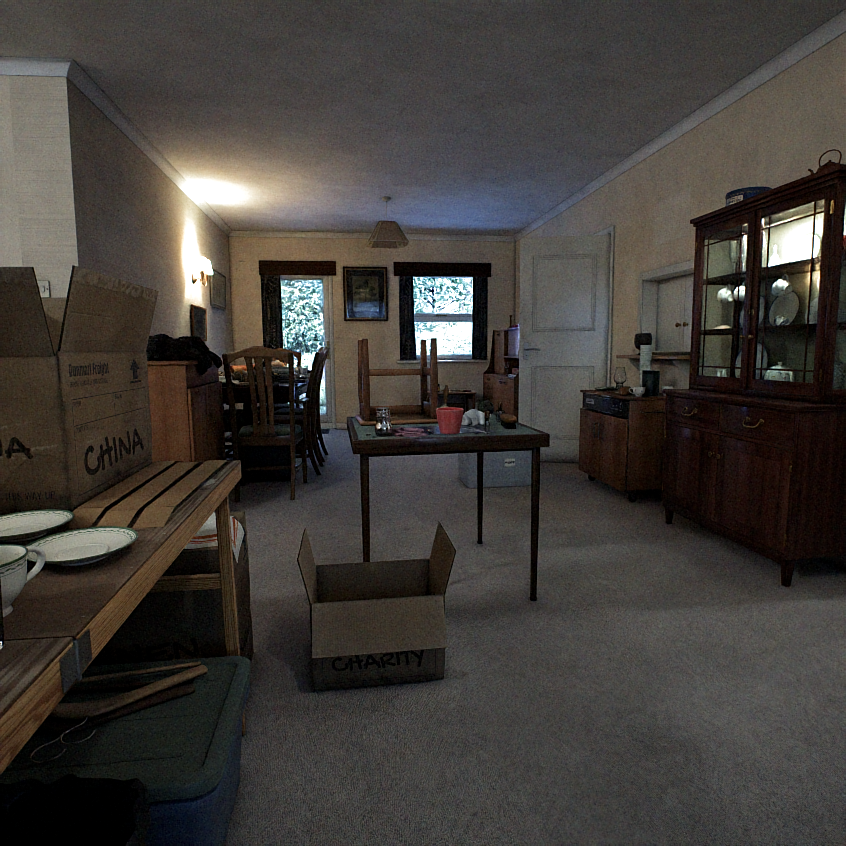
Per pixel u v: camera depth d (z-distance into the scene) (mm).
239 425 4512
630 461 3589
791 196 2374
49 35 2510
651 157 4021
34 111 2776
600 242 4694
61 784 843
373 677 1667
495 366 7268
